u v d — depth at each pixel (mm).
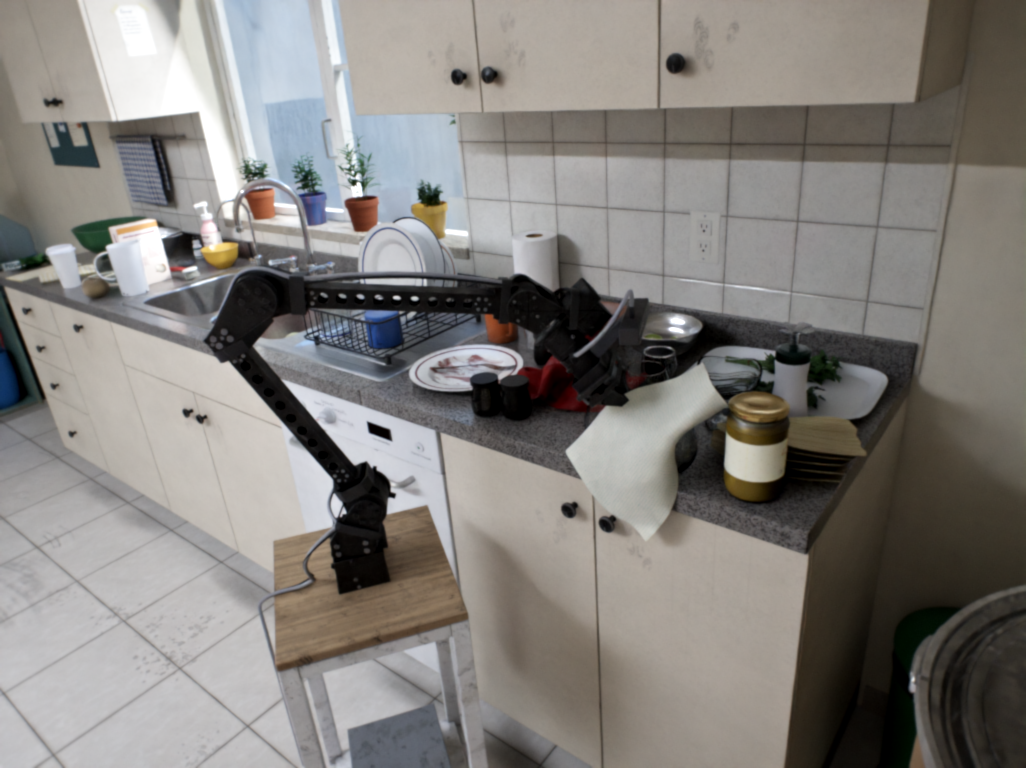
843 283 1467
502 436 1356
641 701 1424
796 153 1431
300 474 1948
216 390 2089
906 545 1595
